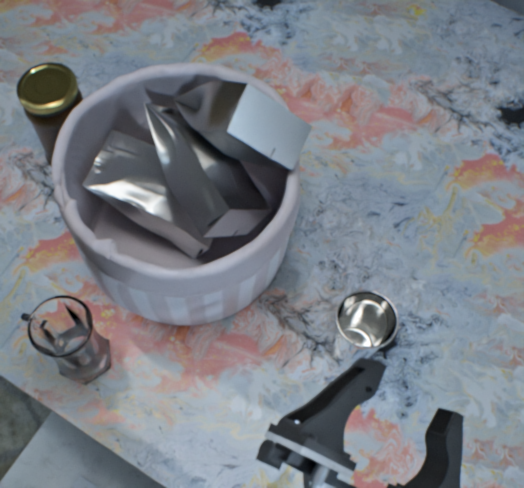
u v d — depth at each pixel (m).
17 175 0.718
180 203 0.575
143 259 0.676
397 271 0.664
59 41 0.781
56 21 0.792
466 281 0.659
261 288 0.625
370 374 0.348
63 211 0.527
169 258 0.675
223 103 0.496
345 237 0.679
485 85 0.739
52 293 0.670
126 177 0.605
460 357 0.633
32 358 0.648
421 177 0.700
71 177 0.600
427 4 0.783
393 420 0.615
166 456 0.612
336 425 0.339
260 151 0.506
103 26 0.786
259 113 0.489
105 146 0.616
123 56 0.768
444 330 0.642
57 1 0.804
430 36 0.765
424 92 0.737
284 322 0.651
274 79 0.749
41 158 0.724
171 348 0.646
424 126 0.721
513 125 0.719
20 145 0.731
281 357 0.639
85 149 0.609
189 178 0.554
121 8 0.795
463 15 0.775
